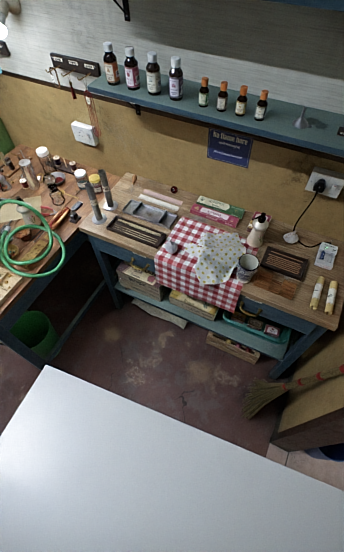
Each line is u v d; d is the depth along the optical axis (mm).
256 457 485
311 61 894
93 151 1608
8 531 437
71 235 1444
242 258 1175
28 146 1828
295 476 471
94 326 2051
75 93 1367
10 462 484
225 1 875
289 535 432
